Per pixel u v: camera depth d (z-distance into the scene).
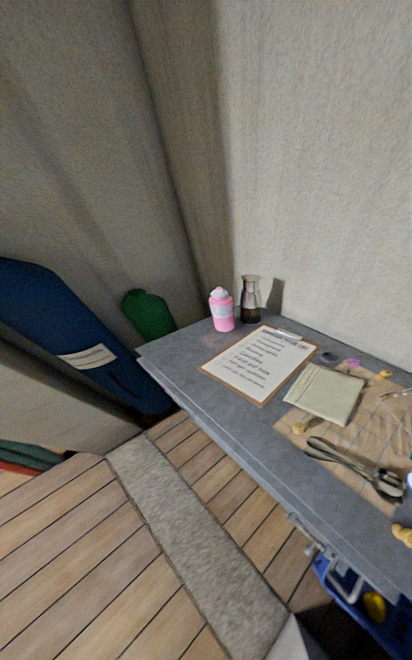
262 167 0.471
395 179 0.345
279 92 0.368
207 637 0.696
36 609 0.728
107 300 0.800
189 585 0.779
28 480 1.016
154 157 0.618
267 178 0.480
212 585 0.781
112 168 0.574
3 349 0.596
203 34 0.383
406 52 0.263
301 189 0.449
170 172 0.668
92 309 0.785
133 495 0.982
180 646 0.681
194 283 1.032
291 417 0.455
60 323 0.568
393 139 0.318
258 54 0.353
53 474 1.037
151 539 0.871
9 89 0.407
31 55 0.399
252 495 0.997
